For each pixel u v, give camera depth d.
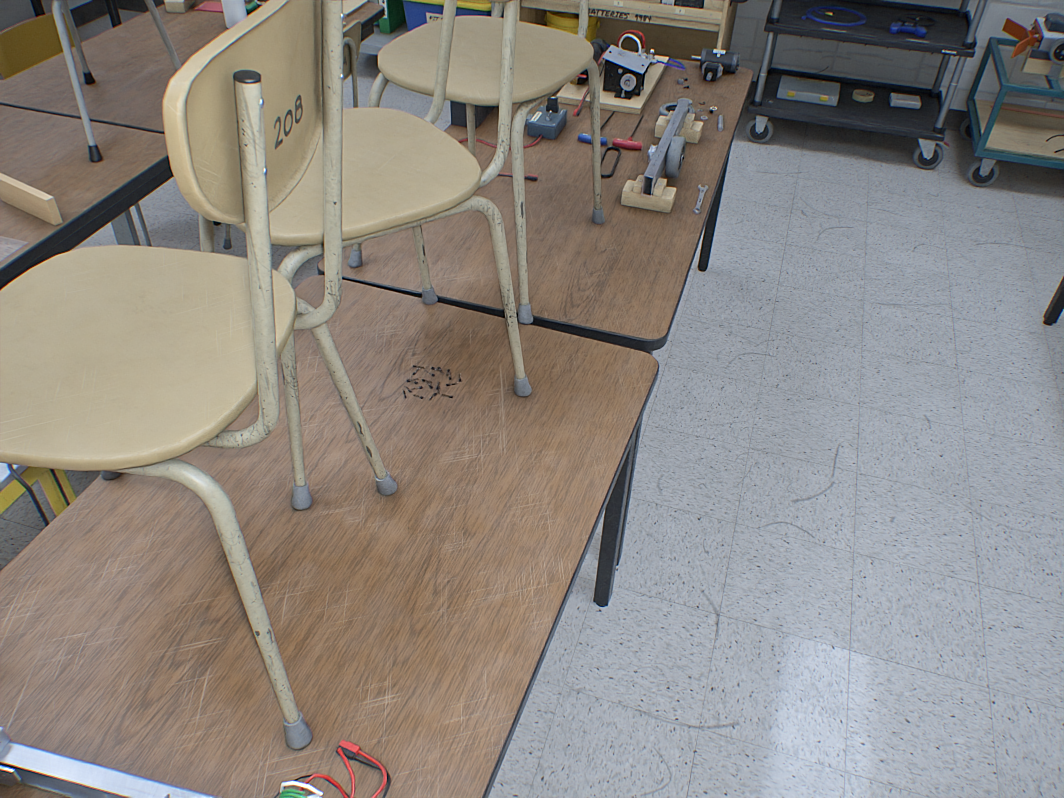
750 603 2.107
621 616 2.068
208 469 1.376
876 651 2.015
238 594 1.198
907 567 2.206
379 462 1.297
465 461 1.407
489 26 1.751
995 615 2.102
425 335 1.660
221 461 1.390
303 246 1.138
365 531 1.289
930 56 4.123
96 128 2.311
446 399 1.521
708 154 2.301
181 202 3.517
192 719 1.058
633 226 2.000
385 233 1.193
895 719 1.887
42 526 2.224
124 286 1.015
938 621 2.084
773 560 2.210
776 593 2.132
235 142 0.661
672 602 2.103
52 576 1.211
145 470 0.833
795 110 3.952
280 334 0.950
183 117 0.578
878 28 3.732
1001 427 2.623
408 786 1.003
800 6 3.936
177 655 1.123
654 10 3.781
